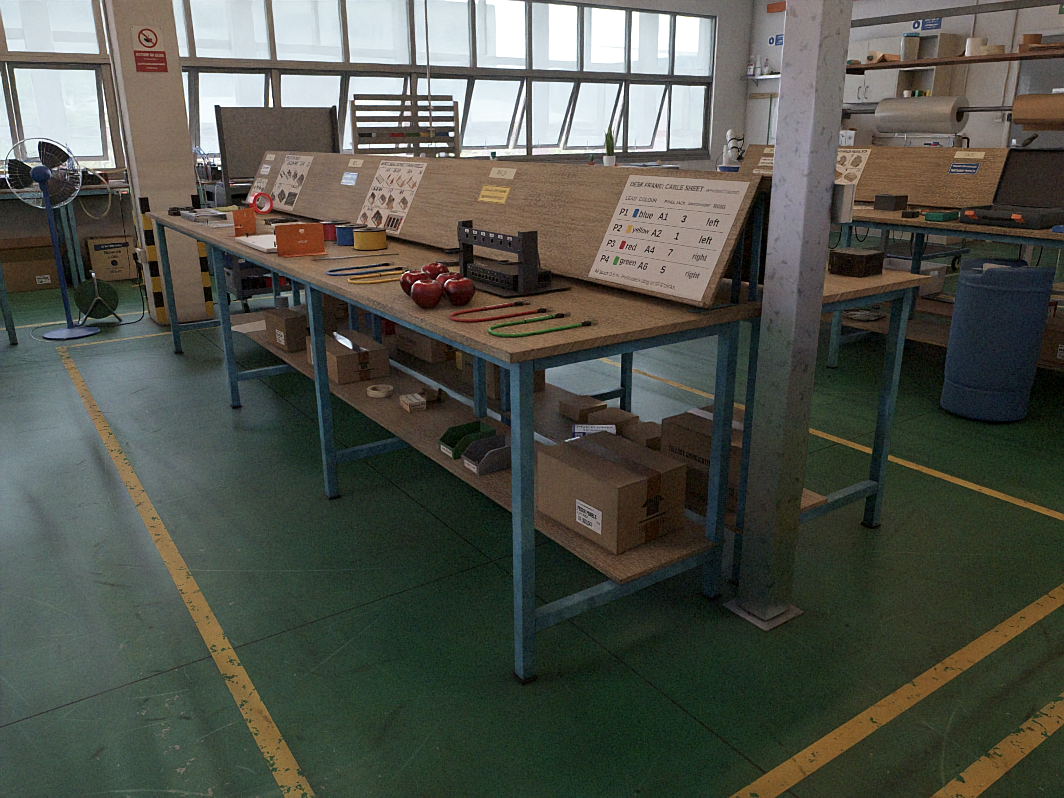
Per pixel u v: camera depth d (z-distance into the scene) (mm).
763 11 10750
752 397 2099
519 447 1695
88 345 4912
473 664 1947
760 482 2015
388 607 2184
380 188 3399
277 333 4086
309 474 3034
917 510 2705
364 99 5797
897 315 2379
